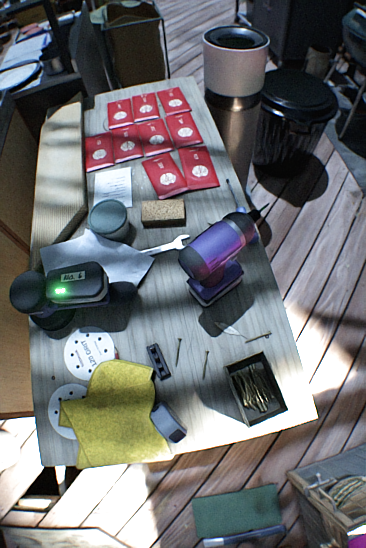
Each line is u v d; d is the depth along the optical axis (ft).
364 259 4.870
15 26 12.124
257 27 7.906
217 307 2.088
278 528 3.087
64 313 2.007
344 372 4.065
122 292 1.976
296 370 1.852
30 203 3.274
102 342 2.017
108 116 3.101
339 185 5.624
